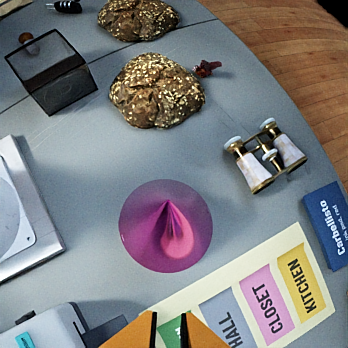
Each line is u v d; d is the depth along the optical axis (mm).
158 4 332
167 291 409
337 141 917
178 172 391
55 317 343
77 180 420
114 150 406
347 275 348
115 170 408
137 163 401
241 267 383
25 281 448
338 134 910
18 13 410
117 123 401
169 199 250
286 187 360
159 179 393
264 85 345
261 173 336
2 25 418
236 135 367
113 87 373
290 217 363
